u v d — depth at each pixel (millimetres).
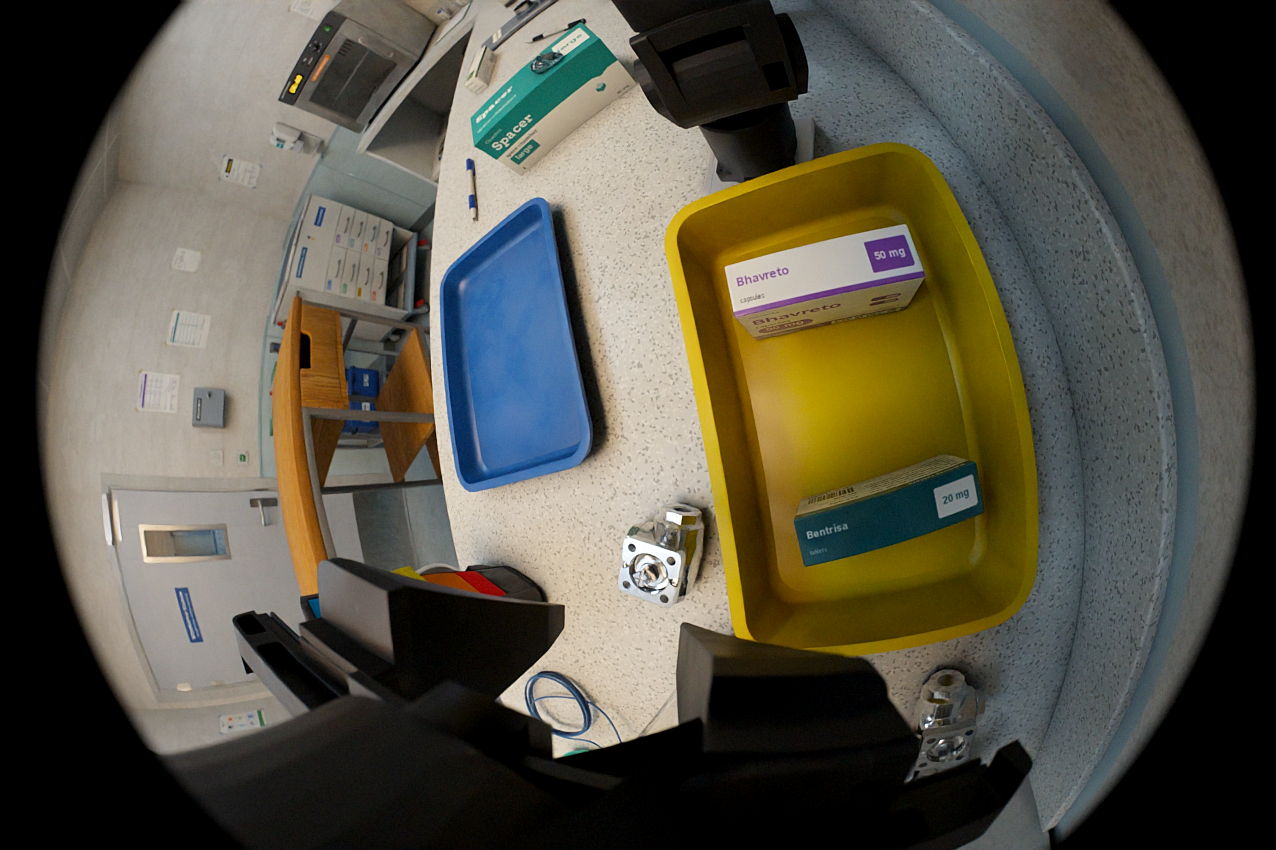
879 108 189
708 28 94
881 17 137
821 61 209
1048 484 131
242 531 1050
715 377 202
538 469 281
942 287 167
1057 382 132
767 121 165
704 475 243
